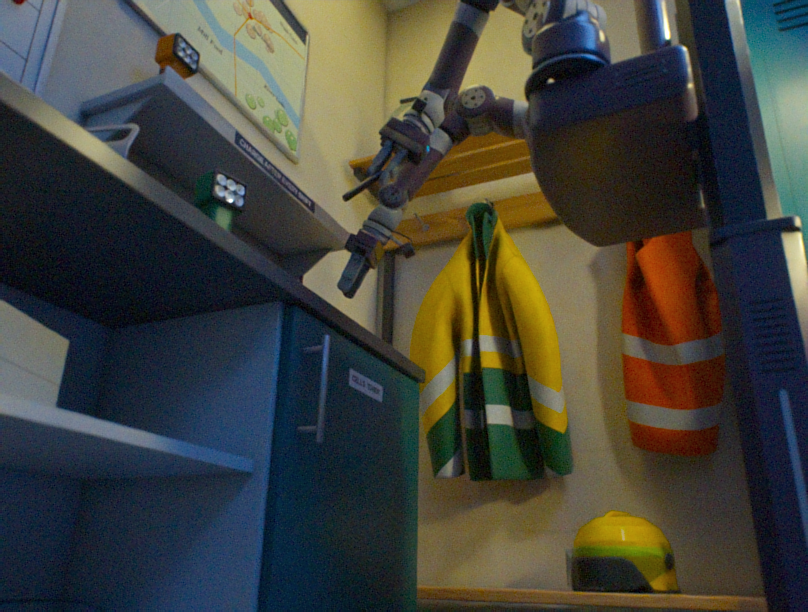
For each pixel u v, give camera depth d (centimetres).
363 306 220.7
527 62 238.3
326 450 110.9
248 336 108.3
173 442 85.1
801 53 145.4
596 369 191.2
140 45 141.1
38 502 105.1
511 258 189.7
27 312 107.7
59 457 90.0
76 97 123.8
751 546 161.0
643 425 170.9
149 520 104.1
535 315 177.4
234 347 108.8
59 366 87.2
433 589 152.7
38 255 94.7
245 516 97.0
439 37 260.3
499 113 143.6
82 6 128.1
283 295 105.9
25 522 102.7
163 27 146.4
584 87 96.3
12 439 78.2
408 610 130.9
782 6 150.9
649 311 179.6
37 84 114.0
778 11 150.4
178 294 106.7
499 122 144.2
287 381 103.4
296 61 199.6
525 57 239.5
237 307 111.2
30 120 66.3
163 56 134.0
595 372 191.0
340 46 231.0
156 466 95.4
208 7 163.3
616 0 231.2
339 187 216.2
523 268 186.1
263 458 99.1
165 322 117.4
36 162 73.0
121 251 92.8
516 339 187.6
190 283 102.5
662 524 170.7
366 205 233.2
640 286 186.1
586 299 199.5
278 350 105.9
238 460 96.2
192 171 141.5
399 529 132.0
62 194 79.1
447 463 185.9
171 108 122.5
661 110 93.8
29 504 103.7
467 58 134.8
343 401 118.3
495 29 249.7
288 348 105.5
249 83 175.2
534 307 178.2
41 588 103.6
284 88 191.2
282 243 171.2
